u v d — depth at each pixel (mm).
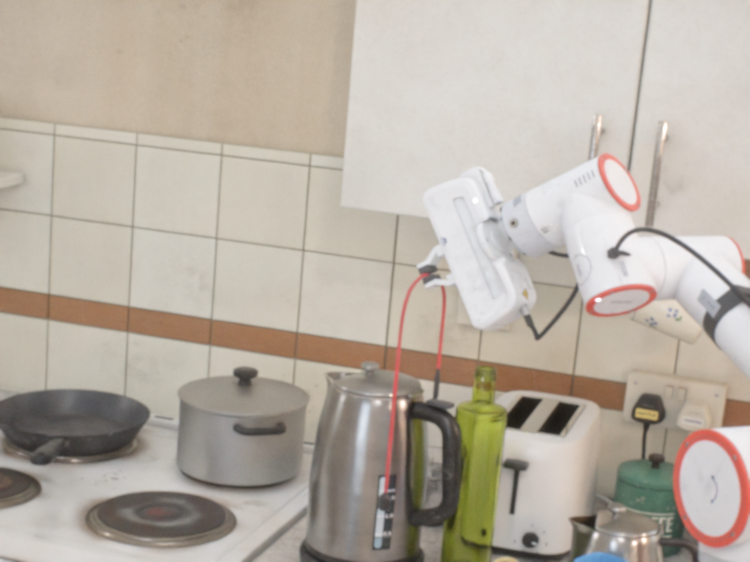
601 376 2490
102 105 2673
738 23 2023
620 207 1788
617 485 2304
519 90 2133
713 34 2036
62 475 2451
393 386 1947
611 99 2096
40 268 2772
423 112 2183
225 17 2567
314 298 2618
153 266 2700
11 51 2706
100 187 2699
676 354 2449
